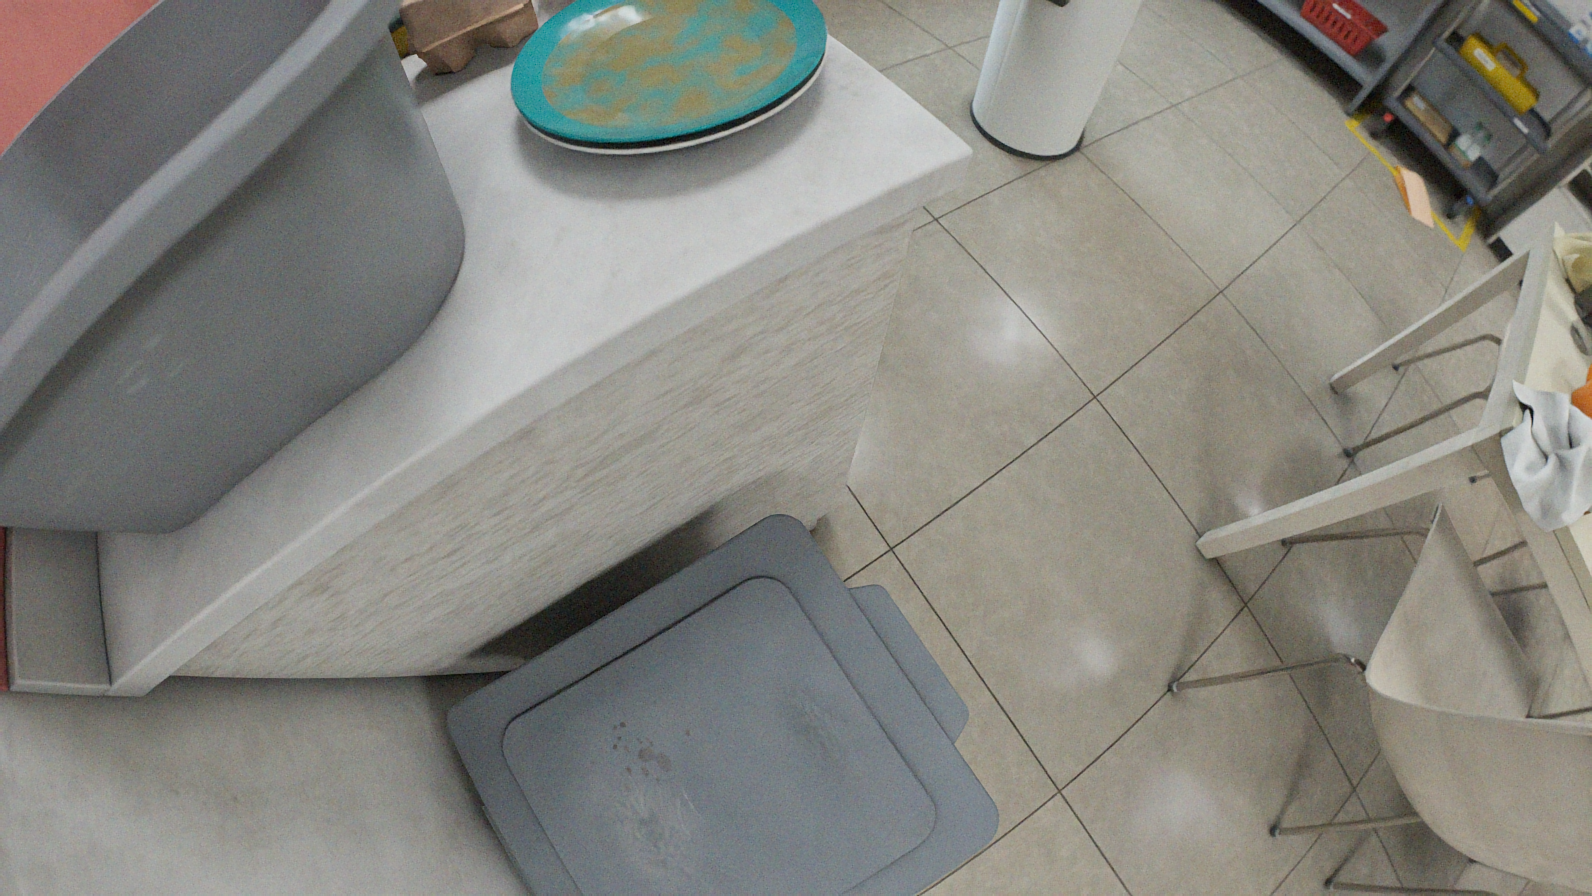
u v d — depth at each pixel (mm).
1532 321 439
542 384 239
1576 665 788
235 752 250
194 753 218
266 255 144
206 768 220
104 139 196
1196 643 984
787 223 261
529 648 643
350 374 222
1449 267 1354
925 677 444
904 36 1698
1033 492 1119
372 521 237
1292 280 1313
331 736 346
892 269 368
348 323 198
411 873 326
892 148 279
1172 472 1121
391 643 387
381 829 331
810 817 396
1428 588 582
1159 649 986
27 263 176
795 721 426
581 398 285
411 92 248
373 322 210
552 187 277
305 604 268
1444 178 1552
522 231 267
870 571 1074
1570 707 746
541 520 373
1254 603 1003
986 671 995
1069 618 1023
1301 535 1048
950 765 412
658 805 401
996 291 1298
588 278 253
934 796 403
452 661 514
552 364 237
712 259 254
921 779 409
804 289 326
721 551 483
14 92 187
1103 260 1331
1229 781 869
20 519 118
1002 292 1296
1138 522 1085
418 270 220
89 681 164
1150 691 957
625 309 246
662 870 381
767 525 491
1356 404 1163
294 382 199
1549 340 411
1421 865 702
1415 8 1327
